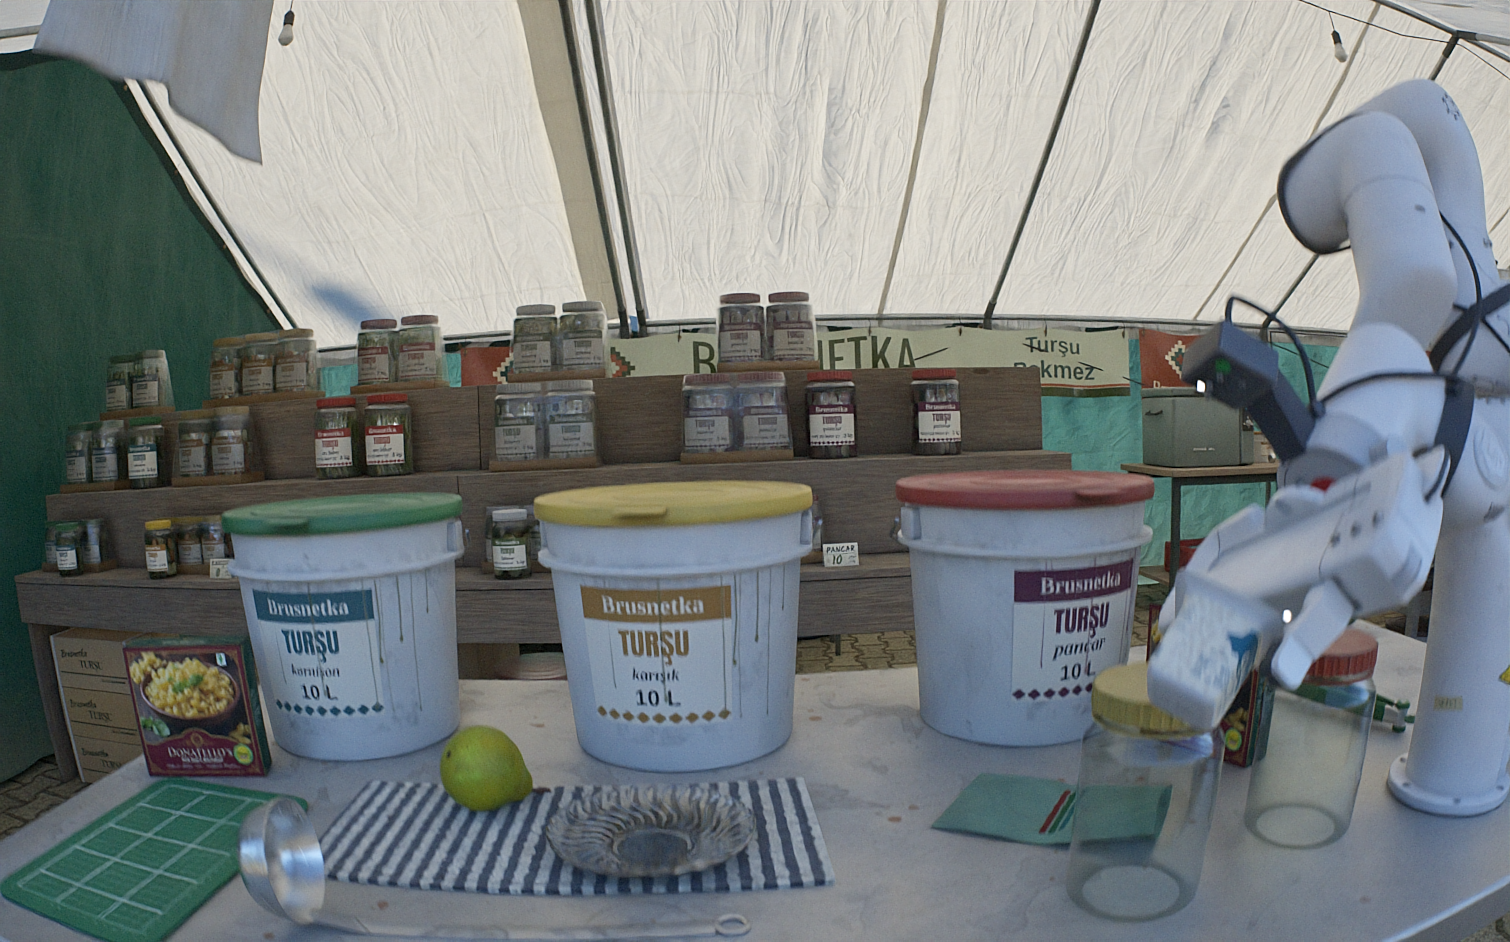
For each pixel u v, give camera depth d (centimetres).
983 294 463.7
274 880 45.0
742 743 73.9
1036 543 70.4
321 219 369.2
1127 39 293.7
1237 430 408.9
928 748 75.4
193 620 204.1
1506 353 43.9
